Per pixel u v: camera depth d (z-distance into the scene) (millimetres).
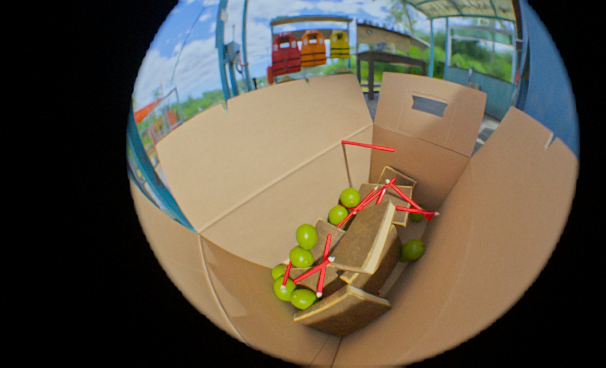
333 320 81
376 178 511
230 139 147
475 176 176
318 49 1603
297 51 1493
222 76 757
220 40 523
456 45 9643
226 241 120
